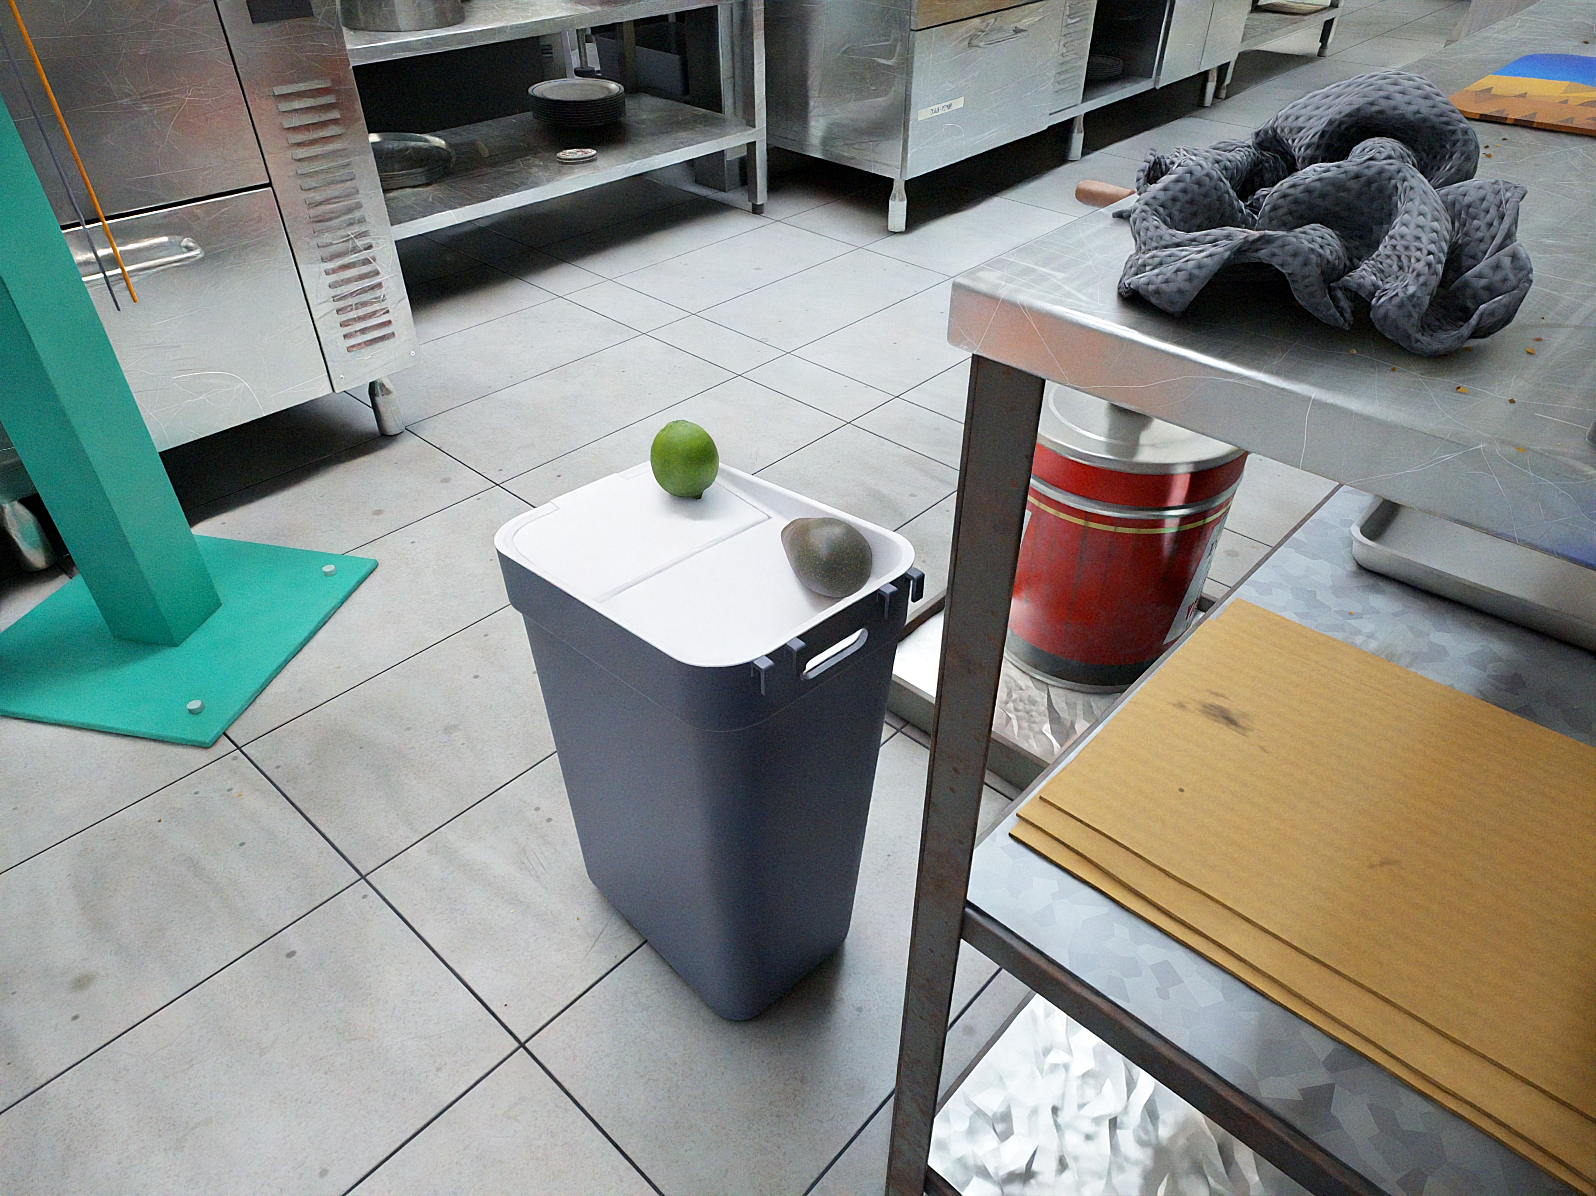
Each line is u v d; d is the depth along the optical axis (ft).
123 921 3.929
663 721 2.774
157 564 4.869
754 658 2.458
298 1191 3.203
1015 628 4.777
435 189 8.134
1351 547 3.132
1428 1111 1.832
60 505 4.642
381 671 4.996
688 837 3.018
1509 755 2.424
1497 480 1.094
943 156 9.509
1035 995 3.205
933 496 6.227
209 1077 3.473
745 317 8.221
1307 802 2.304
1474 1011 1.929
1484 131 1.969
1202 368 1.248
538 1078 3.465
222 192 5.308
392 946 3.843
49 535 5.834
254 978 3.746
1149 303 1.361
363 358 6.124
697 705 2.545
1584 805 2.309
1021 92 9.979
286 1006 3.663
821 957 3.695
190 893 4.022
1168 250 1.311
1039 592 4.548
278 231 5.499
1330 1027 1.933
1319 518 3.252
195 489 6.212
